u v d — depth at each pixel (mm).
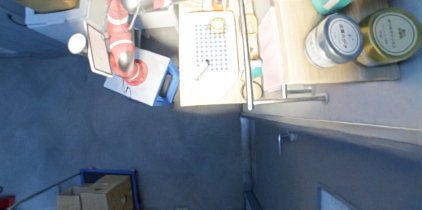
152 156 1895
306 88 584
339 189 495
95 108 1933
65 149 1891
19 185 1851
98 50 718
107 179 1569
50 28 1092
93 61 655
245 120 1924
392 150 263
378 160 361
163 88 1630
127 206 1557
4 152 1882
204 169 1887
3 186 1851
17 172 1863
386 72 248
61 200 1297
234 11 1141
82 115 1925
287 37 251
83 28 1174
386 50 201
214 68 1042
